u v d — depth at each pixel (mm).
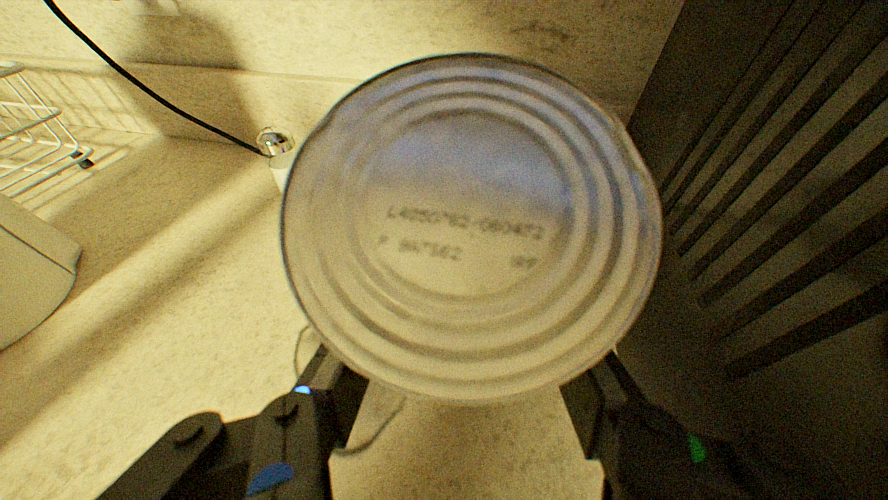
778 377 98
